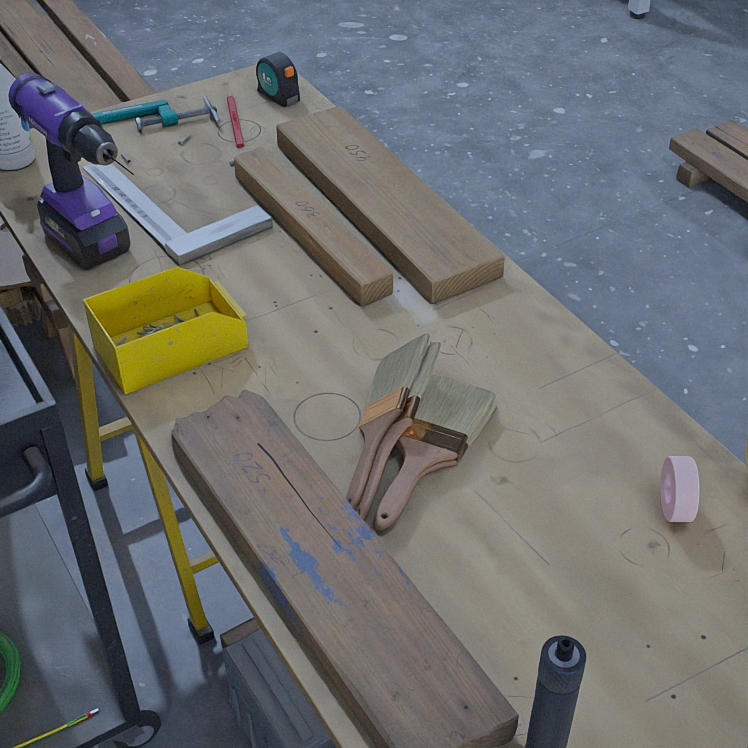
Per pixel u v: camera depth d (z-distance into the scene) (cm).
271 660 174.1
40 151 175.7
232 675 176.9
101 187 168.4
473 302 148.7
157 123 180.0
